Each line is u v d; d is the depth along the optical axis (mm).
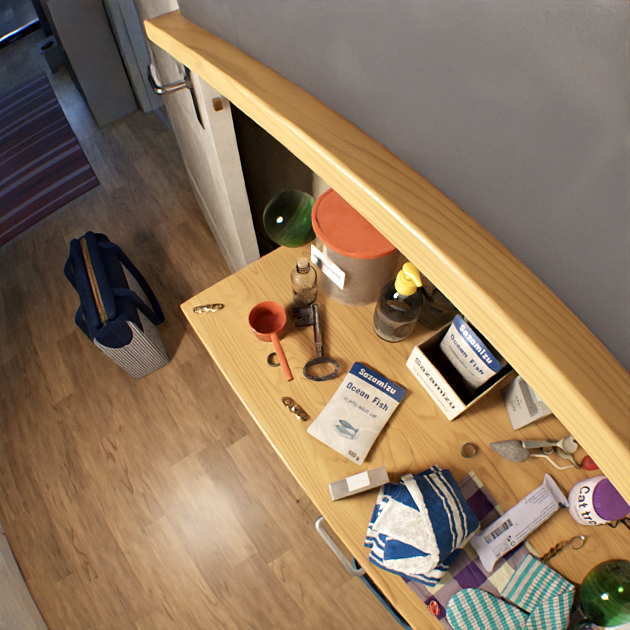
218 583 1091
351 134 184
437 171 155
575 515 469
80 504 1189
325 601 1068
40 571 1066
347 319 634
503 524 469
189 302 651
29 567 1068
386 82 143
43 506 1176
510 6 78
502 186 129
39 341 1481
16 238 1756
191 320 636
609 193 92
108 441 1298
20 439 1287
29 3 3380
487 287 143
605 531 467
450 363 552
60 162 2016
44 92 2488
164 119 2152
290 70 197
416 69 124
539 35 78
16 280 1630
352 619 1039
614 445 115
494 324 143
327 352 609
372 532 482
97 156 2023
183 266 1638
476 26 92
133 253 1678
